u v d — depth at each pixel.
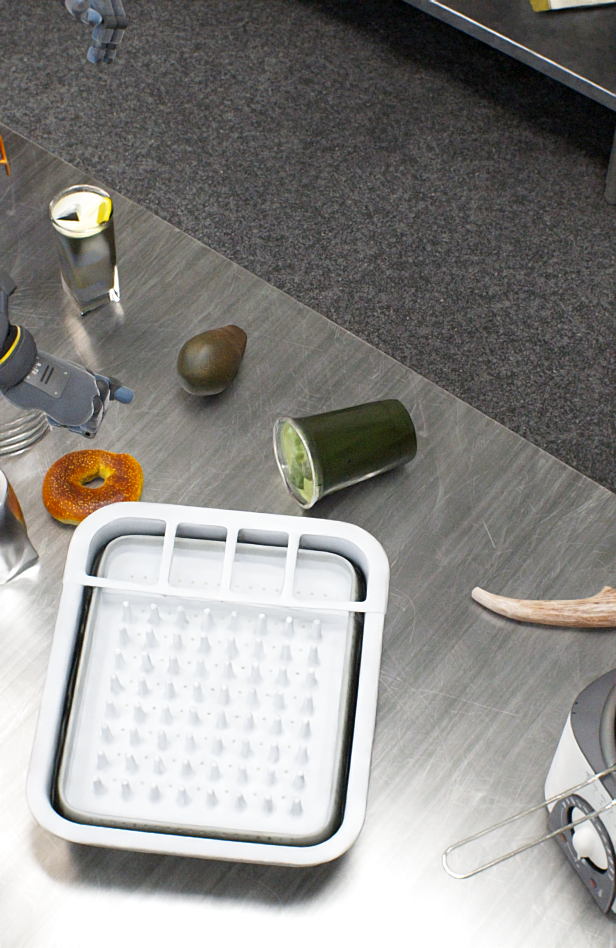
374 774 1.786
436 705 1.830
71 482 1.942
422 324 3.224
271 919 1.699
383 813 1.763
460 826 1.756
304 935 1.691
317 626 1.802
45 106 3.522
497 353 3.189
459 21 3.313
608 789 1.602
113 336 2.091
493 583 1.911
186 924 1.695
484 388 3.146
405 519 1.955
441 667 1.854
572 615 1.865
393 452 1.939
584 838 1.659
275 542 1.871
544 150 3.471
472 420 2.030
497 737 1.810
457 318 3.233
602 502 1.971
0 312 1.770
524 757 1.798
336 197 3.393
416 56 3.614
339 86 3.562
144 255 2.160
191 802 1.723
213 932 1.691
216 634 1.825
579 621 1.866
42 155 2.252
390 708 1.827
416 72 3.588
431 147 3.470
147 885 1.717
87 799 1.725
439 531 1.947
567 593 1.906
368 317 3.231
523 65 3.605
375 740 1.807
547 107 3.539
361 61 3.603
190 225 3.349
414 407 2.039
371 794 1.774
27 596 1.894
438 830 1.753
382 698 1.834
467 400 3.131
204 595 1.818
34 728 1.808
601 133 3.501
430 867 1.731
